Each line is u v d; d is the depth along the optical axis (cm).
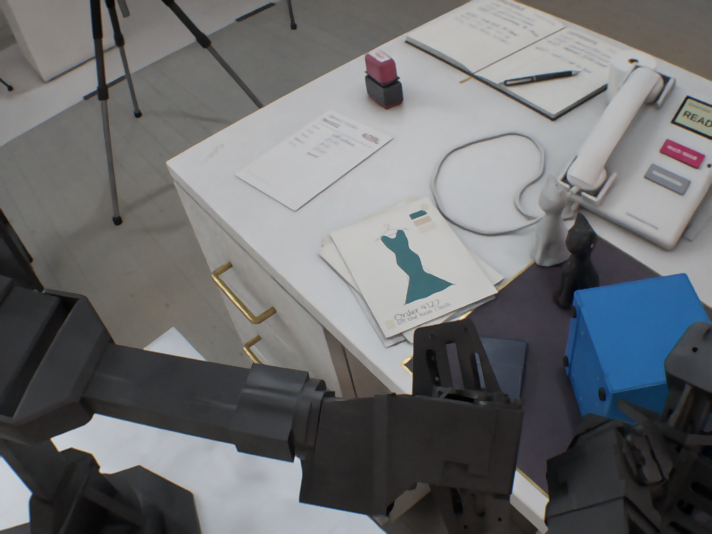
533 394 67.9
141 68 295.9
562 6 277.8
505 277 79.3
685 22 256.8
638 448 33.9
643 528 30.4
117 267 204.4
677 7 266.5
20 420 36.7
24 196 241.1
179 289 193.5
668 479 38.1
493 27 118.3
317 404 35.7
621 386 53.8
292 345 102.3
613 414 56.1
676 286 59.9
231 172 101.9
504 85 105.4
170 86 278.7
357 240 86.7
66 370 38.8
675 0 271.1
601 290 61.1
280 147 104.1
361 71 116.6
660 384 53.3
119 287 198.1
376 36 279.9
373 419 35.0
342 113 108.2
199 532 73.2
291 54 280.1
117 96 281.5
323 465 35.1
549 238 76.4
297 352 102.1
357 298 80.5
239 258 99.6
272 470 78.6
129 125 262.2
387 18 290.4
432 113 104.5
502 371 69.3
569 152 93.2
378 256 84.2
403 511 130.7
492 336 73.8
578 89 102.0
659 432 38.6
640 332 57.1
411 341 74.5
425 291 79.1
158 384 38.5
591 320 59.0
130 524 67.1
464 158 95.7
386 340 75.5
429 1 296.9
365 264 83.5
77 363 39.1
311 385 36.6
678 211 77.3
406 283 80.4
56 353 39.7
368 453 34.8
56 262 211.1
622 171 82.6
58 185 241.8
